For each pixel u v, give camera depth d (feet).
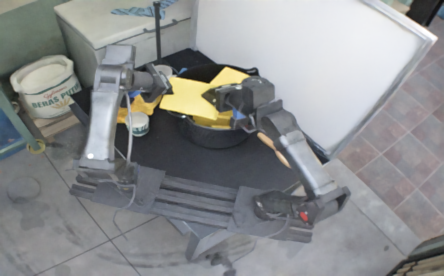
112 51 2.552
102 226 6.595
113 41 5.667
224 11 4.078
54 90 6.748
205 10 4.374
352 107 3.420
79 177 3.942
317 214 2.313
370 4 2.329
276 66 4.036
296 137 2.452
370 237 6.379
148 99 2.847
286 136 2.446
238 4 3.776
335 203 2.459
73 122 7.553
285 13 3.297
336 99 3.554
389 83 2.801
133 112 4.198
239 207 3.730
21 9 6.010
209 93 3.057
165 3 6.021
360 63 2.949
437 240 5.478
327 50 3.194
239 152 4.270
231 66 4.096
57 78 6.500
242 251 6.323
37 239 6.414
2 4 5.644
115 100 2.384
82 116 4.573
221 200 3.935
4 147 7.039
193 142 4.286
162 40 6.327
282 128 2.498
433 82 8.836
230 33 4.312
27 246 6.326
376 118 8.016
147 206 3.739
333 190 2.309
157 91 2.774
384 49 2.602
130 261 6.223
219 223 3.654
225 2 3.932
